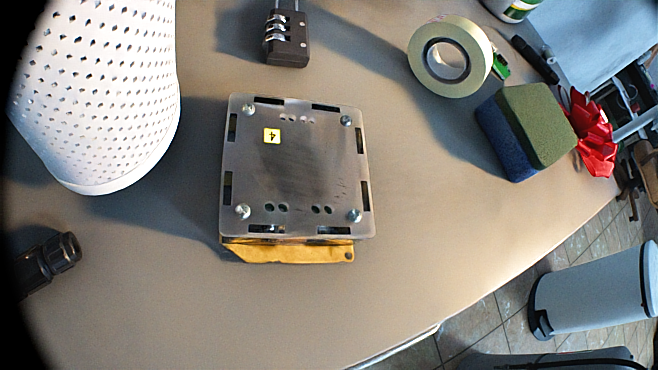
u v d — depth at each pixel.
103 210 0.109
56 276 0.088
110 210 0.110
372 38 0.213
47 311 0.080
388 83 0.201
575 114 0.274
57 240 0.084
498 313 1.108
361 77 0.193
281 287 0.131
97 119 0.064
